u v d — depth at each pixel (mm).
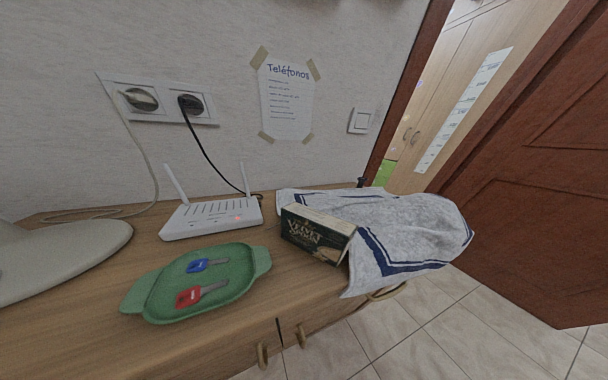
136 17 200
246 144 353
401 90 402
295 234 213
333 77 330
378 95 395
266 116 330
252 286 170
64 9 180
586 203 575
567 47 567
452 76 1019
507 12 782
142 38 212
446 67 1037
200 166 347
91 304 146
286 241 243
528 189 688
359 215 297
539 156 646
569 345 649
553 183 629
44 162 253
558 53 584
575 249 614
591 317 612
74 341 121
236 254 209
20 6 170
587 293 609
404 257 215
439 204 268
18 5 169
